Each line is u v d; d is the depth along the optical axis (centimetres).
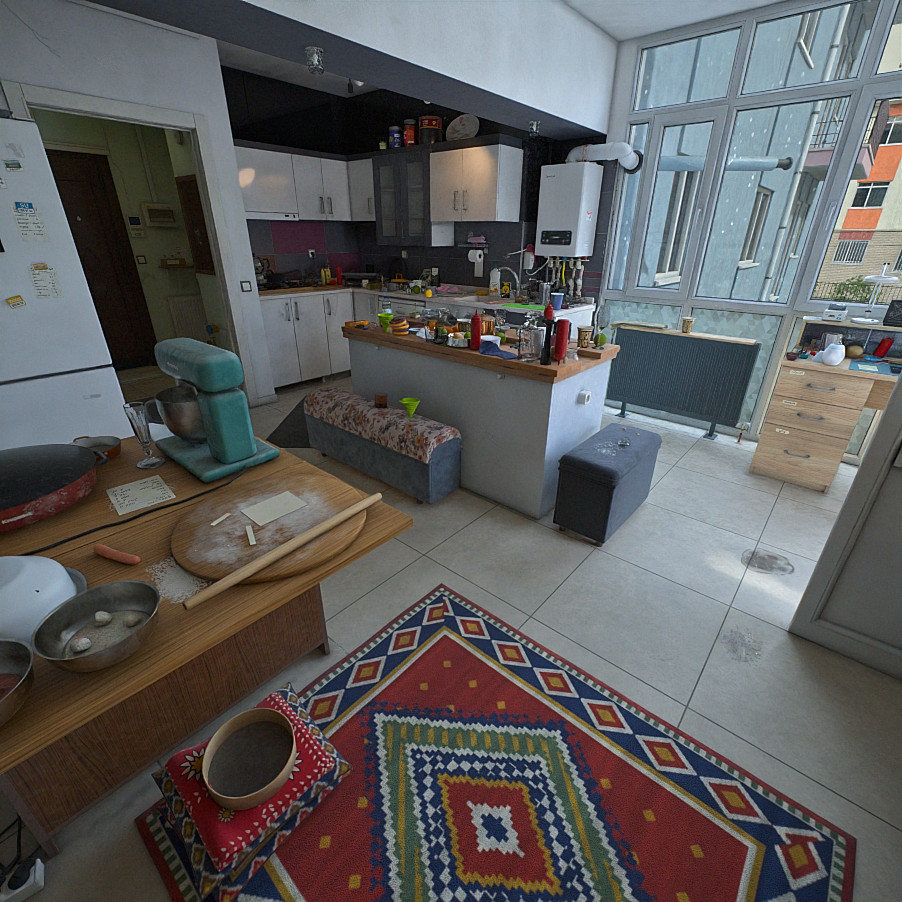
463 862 112.4
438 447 243.0
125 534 99.7
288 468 128.2
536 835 117.5
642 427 370.3
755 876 110.4
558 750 137.0
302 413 391.3
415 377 275.3
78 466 110.8
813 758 136.1
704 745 138.7
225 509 105.9
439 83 231.7
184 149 358.7
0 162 206.0
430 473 245.3
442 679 158.5
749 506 263.1
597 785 128.3
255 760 118.4
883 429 141.2
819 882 109.5
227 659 135.2
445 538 233.0
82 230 447.4
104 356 255.4
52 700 64.7
